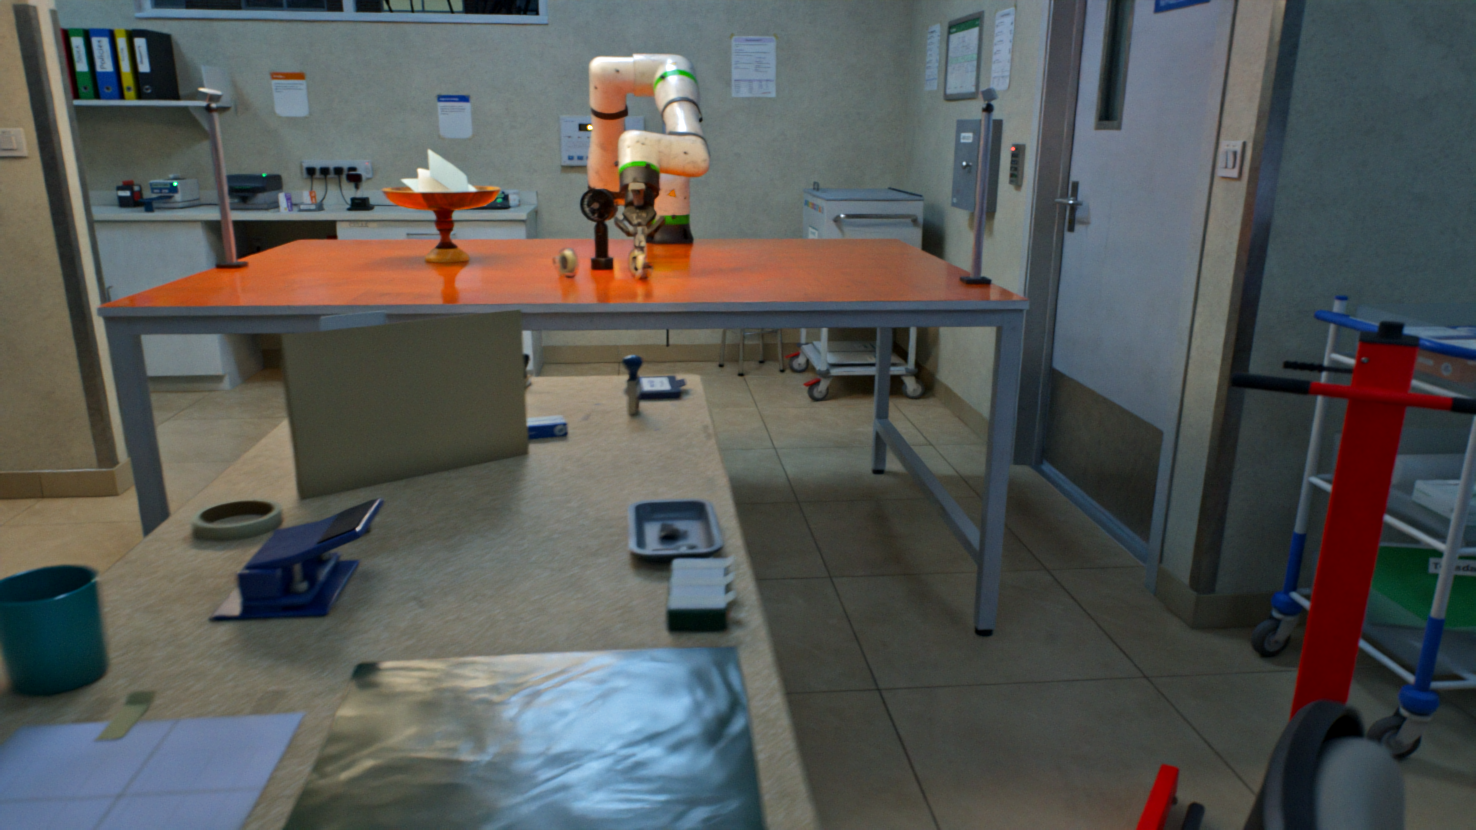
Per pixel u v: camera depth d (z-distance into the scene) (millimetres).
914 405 4684
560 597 1059
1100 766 2049
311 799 739
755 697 878
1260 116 2279
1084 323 3470
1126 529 3204
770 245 3314
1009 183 3766
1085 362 3469
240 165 4990
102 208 4759
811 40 5094
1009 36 3786
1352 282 2389
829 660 2442
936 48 4703
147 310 2139
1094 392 3403
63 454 3412
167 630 983
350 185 5069
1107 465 3321
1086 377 3464
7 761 779
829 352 4967
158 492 2270
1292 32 2204
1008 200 3840
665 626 1000
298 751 797
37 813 721
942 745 2112
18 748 795
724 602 997
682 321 2261
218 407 4546
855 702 2266
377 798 741
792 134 5218
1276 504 2540
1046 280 3672
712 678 905
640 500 1334
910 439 4171
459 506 1307
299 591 1020
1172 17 2857
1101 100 3304
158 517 2280
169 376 4794
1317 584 1406
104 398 3397
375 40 4889
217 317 2166
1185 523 2641
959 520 2739
